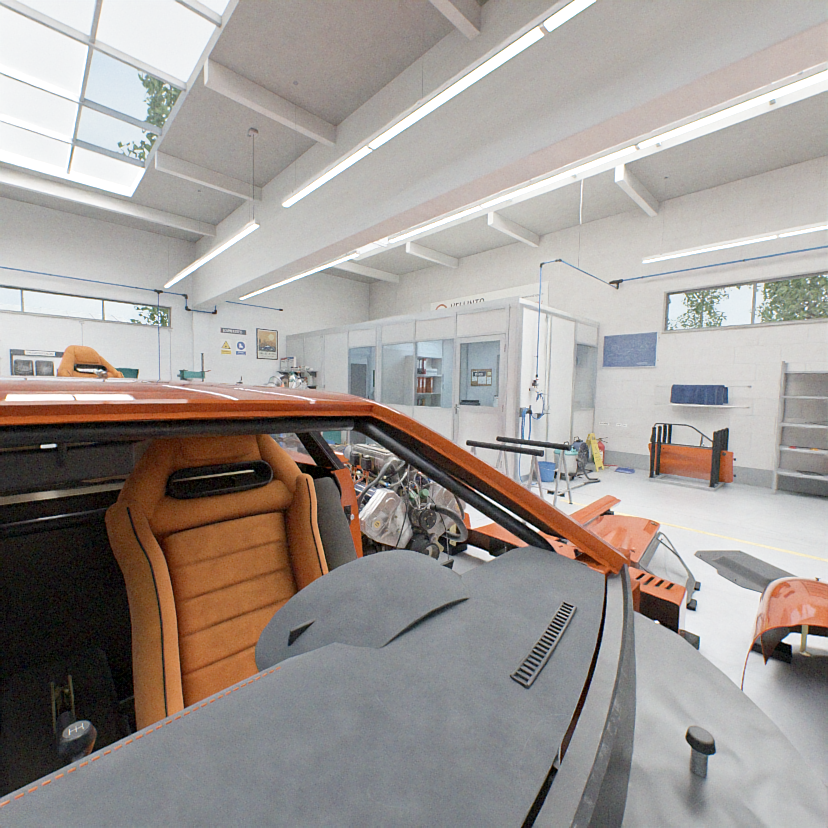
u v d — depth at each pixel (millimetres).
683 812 401
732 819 396
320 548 1220
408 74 3844
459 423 6250
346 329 8360
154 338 8365
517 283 8431
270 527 1220
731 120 4586
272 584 1158
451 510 2049
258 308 9825
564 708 421
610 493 5166
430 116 3534
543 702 427
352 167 4390
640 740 481
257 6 3252
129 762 346
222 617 1047
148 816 302
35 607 1085
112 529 960
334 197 4661
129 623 1220
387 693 425
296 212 5320
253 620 1087
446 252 9119
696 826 389
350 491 1641
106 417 608
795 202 5360
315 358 9331
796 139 4833
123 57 3892
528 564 746
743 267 5768
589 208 6774
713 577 2881
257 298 9794
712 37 2086
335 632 523
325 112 4504
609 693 450
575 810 324
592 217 7126
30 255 7018
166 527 1047
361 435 8765
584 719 417
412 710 405
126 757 350
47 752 829
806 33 1850
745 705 544
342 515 1485
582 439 7078
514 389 5503
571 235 7569
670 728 500
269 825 297
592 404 7332
